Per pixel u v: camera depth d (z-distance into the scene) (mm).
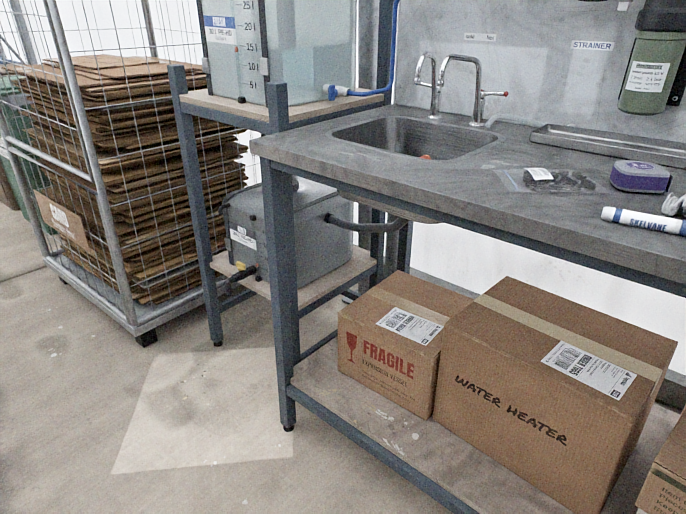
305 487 1318
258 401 1592
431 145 1233
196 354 1796
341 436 1468
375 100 1410
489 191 794
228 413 1546
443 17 1229
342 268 1640
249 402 1588
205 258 1650
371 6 1532
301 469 1367
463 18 1197
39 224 2091
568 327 1105
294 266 1363
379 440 1206
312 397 1344
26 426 1503
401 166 907
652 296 1562
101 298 1869
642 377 962
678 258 595
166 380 1677
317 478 1342
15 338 1878
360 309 1332
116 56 1924
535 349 1034
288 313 1288
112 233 1559
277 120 1151
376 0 1531
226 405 1576
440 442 1197
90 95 1539
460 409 1174
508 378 1039
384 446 1201
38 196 1882
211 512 1256
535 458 1064
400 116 1272
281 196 1129
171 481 1334
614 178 802
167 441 1451
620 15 991
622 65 1018
